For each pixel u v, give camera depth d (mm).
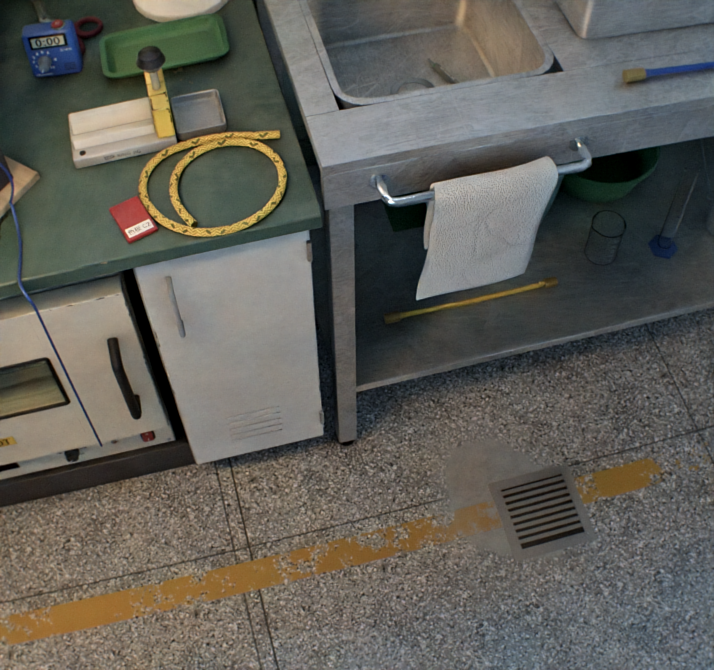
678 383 2100
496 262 1473
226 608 1833
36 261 1279
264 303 1508
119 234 1303
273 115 1424
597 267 1997
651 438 2027
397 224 2058
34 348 1486
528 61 1493
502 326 1918
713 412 2060
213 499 1957
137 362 1590
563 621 1815
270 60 1492
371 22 1669
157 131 1360
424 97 1372
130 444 1878
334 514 1940
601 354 2142
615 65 1414
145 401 1692
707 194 2110
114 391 1642
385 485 1974
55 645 1788
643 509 1939
